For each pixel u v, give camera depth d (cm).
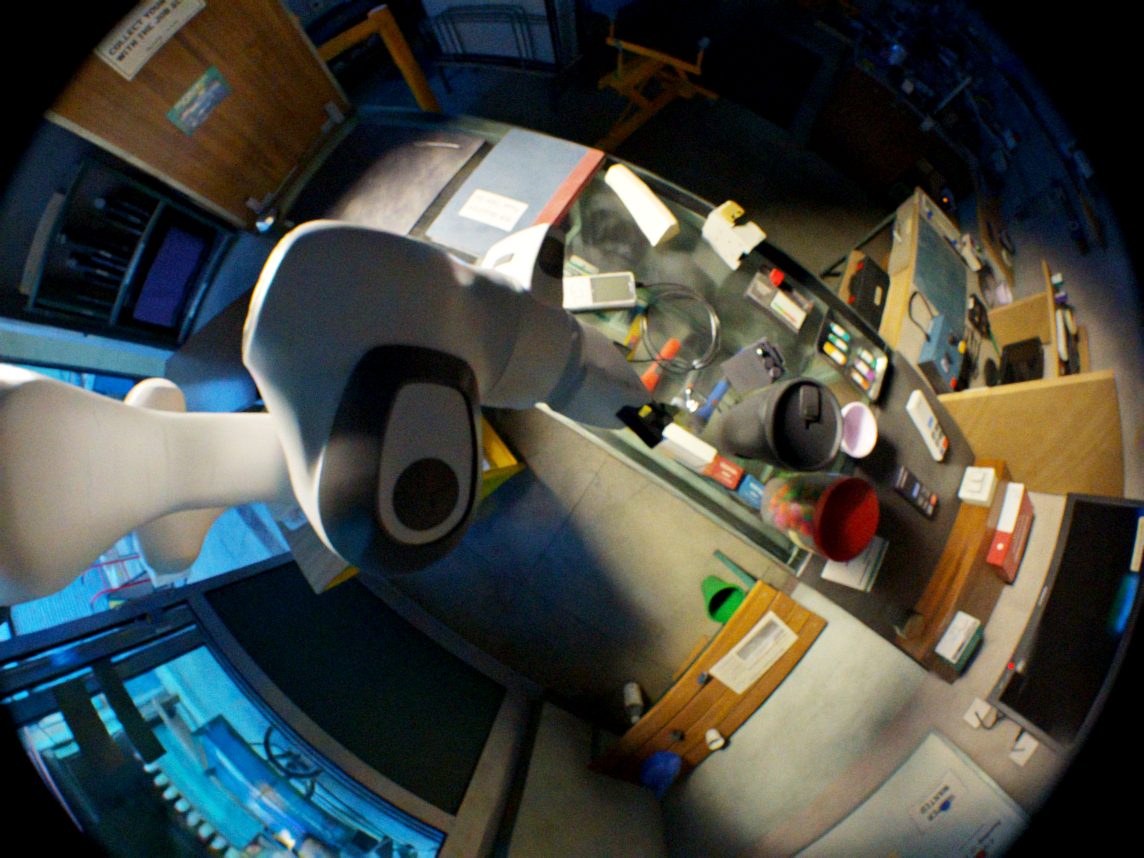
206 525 30.3
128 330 115.0
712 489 52.0
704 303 49.5
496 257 23.0
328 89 48.5
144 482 10.2
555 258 21.3
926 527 44.5
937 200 73.3
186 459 13.3
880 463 46.5
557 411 25.6
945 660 31.1
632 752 98.2
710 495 52.0
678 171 138.7
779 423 29.9
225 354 119.1
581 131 144.1
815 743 61.9
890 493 46.1
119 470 8.2
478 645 149.7
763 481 74.5
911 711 39.6
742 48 128.6
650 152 140.1
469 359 17.1
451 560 150.9
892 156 86.0
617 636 142.6
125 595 123.5
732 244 45.2
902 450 45.7
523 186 51.7
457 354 16.3
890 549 45.9
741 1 122.8
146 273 121.6
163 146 20.3
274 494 19.0
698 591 138.7
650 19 114.7
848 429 47.2
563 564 145.3
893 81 46.9
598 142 130.9
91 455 6.0
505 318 17.8
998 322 43.8
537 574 146.5
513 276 20.2
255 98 32.7
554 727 121.1
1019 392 24.7
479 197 52.5
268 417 18.7
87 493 5.5
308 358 11.6
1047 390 16.8
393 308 13.3
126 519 8.6
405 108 157.5
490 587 148.9
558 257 21.5
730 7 125.7
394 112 58.9
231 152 39.1
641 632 141.4
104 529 6.6
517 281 19.5
